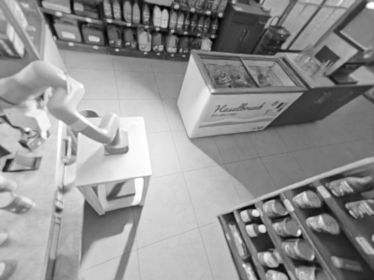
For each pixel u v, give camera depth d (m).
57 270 1.205
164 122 2.322
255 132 2.692
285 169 2.436
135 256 1.469
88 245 1.433
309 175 2.491
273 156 2.513
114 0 2.275
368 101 4.174
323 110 2.791
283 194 1.084
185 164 2.058
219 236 1.725
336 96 2.488
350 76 2.276
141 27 2.568
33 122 0.812
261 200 1.297
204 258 1.592
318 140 2.981
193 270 1.524
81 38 2.572
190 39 3.044
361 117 3.721
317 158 2.729
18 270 0.684
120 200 1.526
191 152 2.175
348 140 3.183
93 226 1.505
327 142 3.010
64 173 1.482
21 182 0.823
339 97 2.545
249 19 2.873
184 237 1.637
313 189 1.158
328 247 0.972
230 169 2.191
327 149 2.908
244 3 3.097
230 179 2.111
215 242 1.686
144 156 1.061
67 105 0.638
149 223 1.622
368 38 1.917
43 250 0.721
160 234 1.598
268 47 3.549
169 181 1.891
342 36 2.071
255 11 2.854
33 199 0.798
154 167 1.934
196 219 1.752
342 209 0.868
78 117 0.664
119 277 1.382
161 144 2.122
